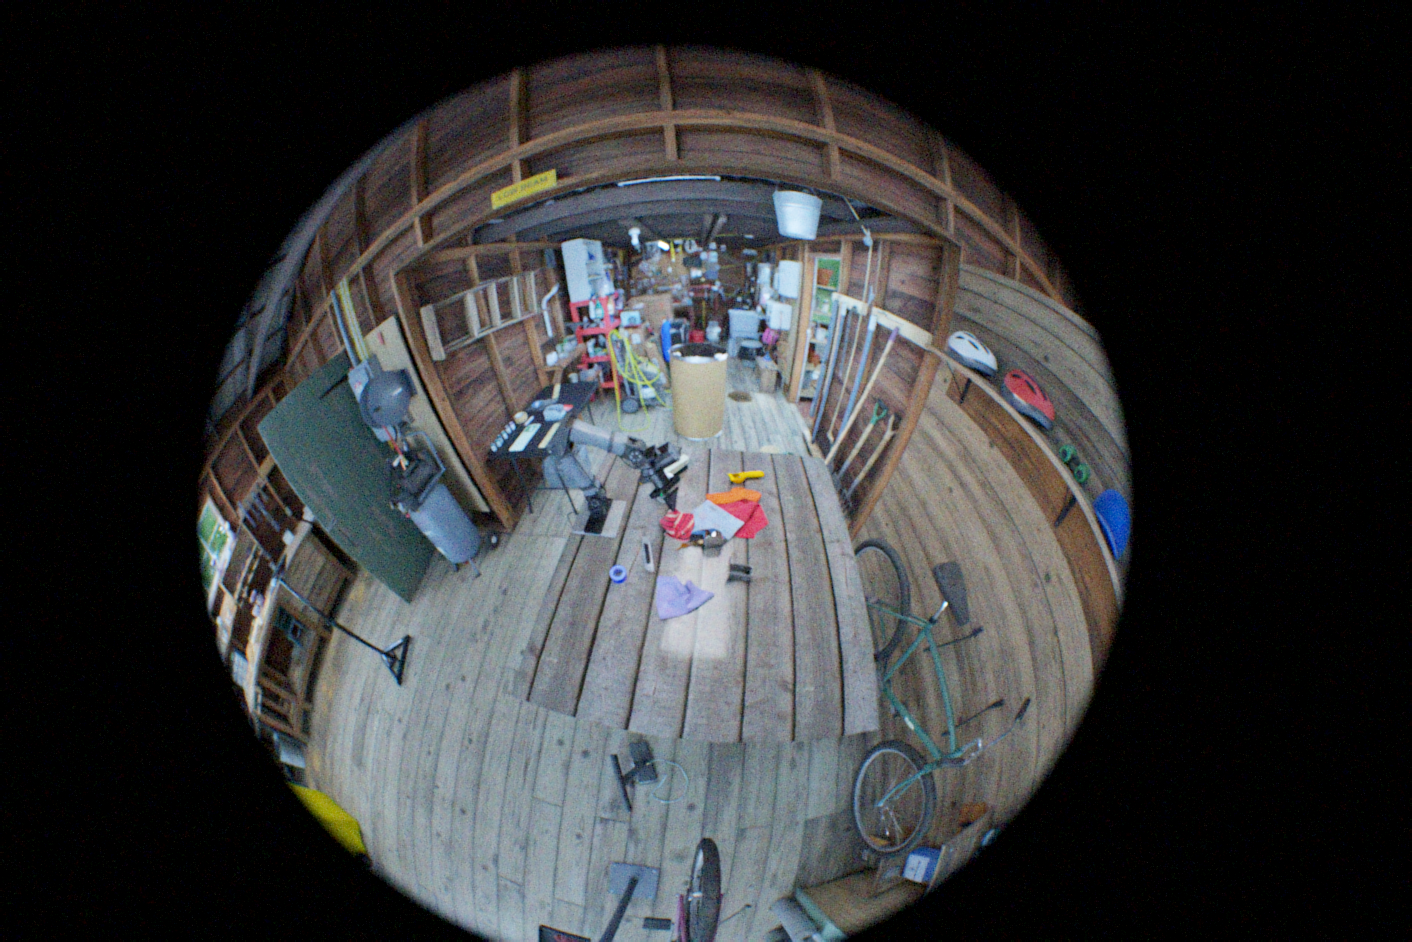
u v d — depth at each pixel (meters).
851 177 0.396
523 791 0.949
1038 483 0.372
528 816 0.831
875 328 1.402
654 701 0.682
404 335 1.033
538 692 0.694
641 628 0.837
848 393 2.046
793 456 1.354
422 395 1.259
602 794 0.993
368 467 1.373
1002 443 0.548
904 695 0.974
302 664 0.851
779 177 0.494
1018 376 0.320
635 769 0.894
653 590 0.925
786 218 0.881
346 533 1.171
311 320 0.621
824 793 0.862
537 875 0.505
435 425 1.433
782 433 3.037
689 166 0.492
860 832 0.486
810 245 1.974
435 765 0.926
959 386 0.750
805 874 0.462
